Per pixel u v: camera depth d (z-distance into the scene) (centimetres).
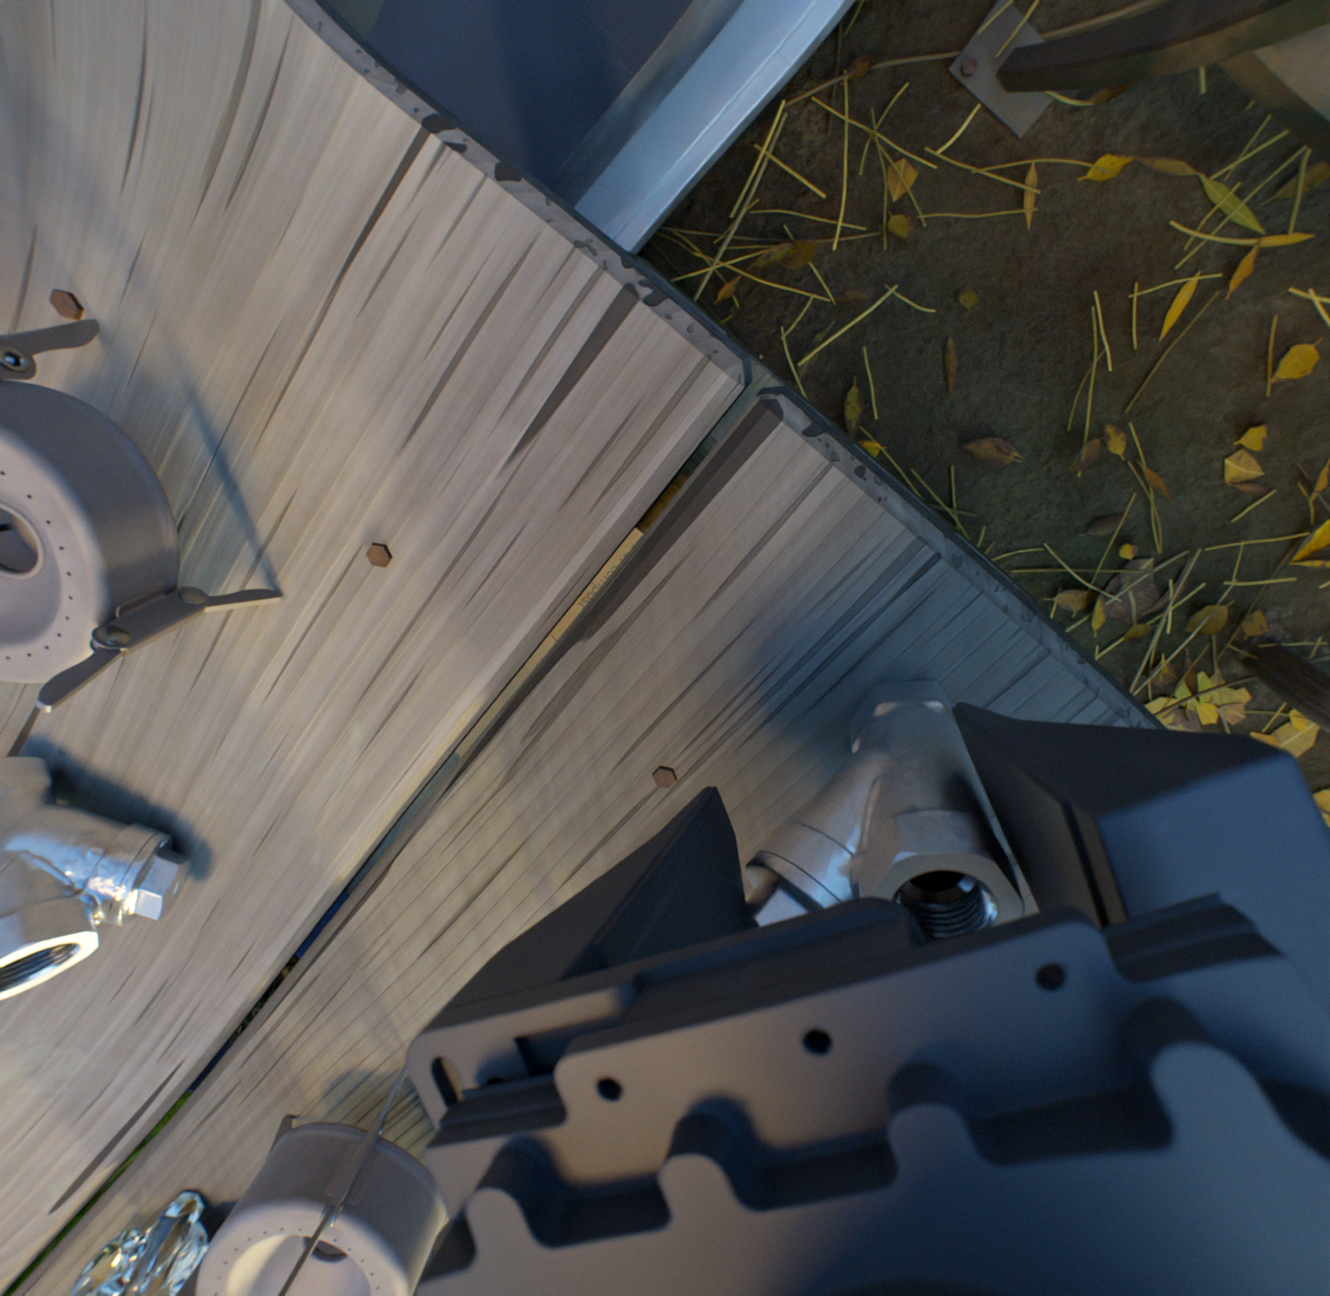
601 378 16.8
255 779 22.7
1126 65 62.0
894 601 17.5
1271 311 82.0
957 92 79.4
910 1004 6.1
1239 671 96.8
